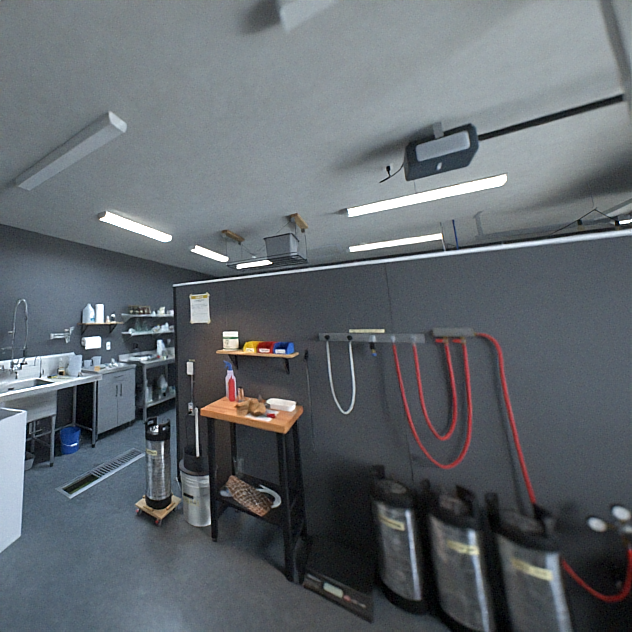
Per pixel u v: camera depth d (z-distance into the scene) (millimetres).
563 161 2313
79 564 1826
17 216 3243
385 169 2364
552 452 1419
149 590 1639
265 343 2341
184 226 3709
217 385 2583
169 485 2291
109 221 3275
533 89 1562
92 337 4256
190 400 2743
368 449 1868
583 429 1370
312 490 2041
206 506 2159
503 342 1554
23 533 2107
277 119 1754
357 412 1924
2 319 3369
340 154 2146
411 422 1697
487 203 3155
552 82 1517
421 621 1442
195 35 1227
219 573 1739
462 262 1684
